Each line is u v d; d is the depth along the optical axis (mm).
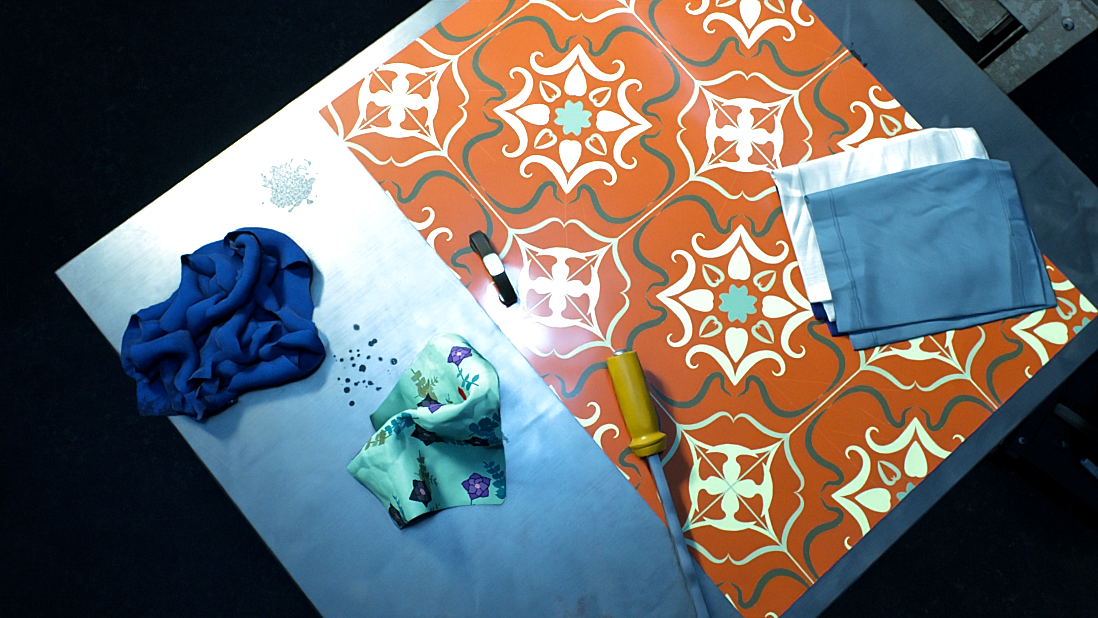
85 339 1616
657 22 860
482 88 836
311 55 1751
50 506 1555
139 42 1736
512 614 744
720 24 864
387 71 834
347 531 750
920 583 1612
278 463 758
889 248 814
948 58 871
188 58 1735
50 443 1576
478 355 746
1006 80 911
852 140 847
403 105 829
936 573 1618
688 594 756
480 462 755
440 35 845
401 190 812
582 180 824
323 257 796
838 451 786
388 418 747
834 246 811
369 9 1778
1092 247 840
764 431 786
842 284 804
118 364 1610
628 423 754
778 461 781
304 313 785
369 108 826
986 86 867
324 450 763
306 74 1742
